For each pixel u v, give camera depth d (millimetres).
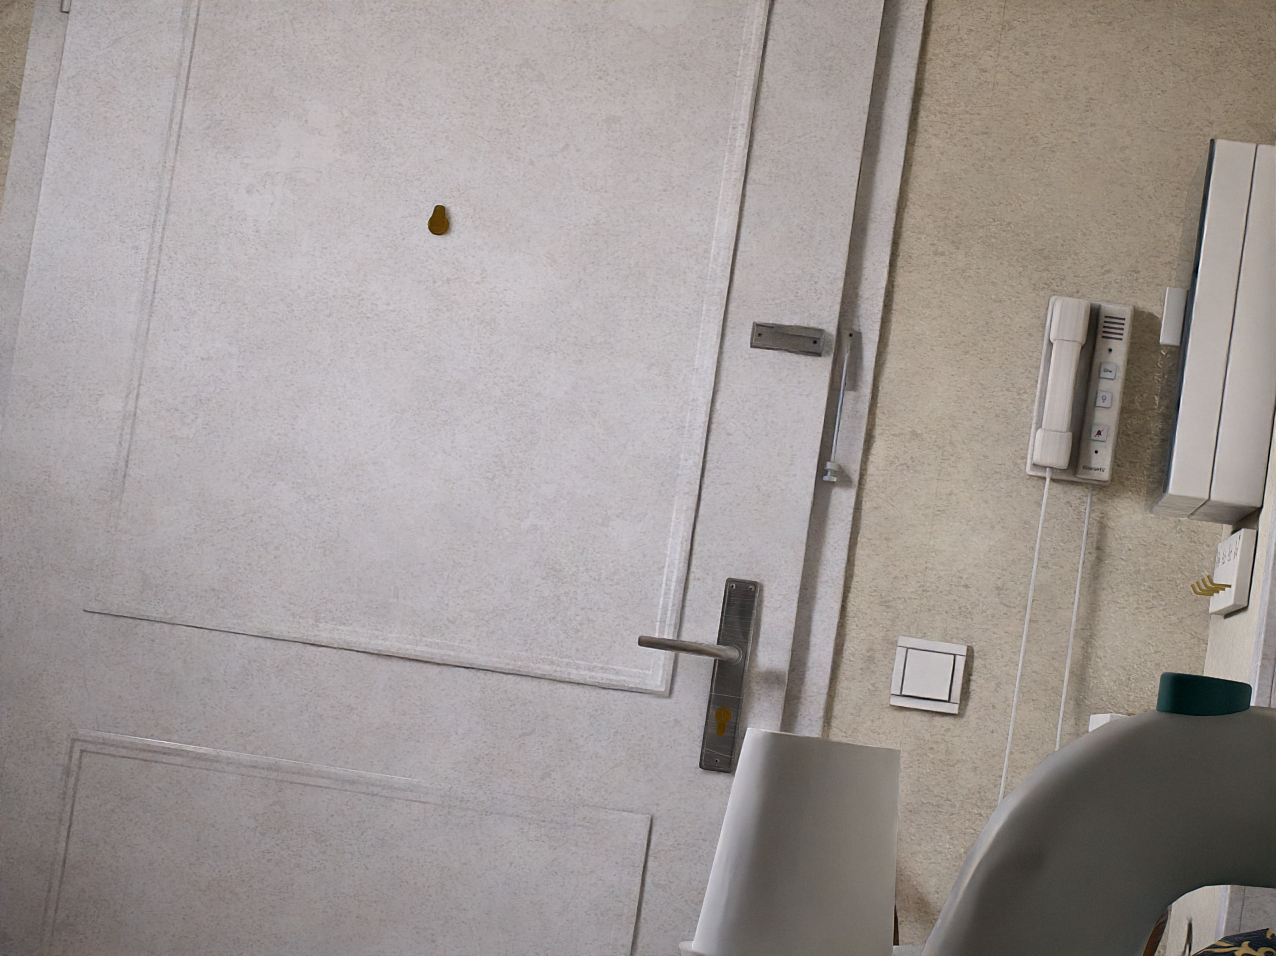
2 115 3865
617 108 3770
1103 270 3726
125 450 3790
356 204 3790
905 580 3719
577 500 3737
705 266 3745
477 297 3768
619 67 3774
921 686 3694
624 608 3722
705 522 3721
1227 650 3408
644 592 3721
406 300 3775
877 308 3738
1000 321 3732
